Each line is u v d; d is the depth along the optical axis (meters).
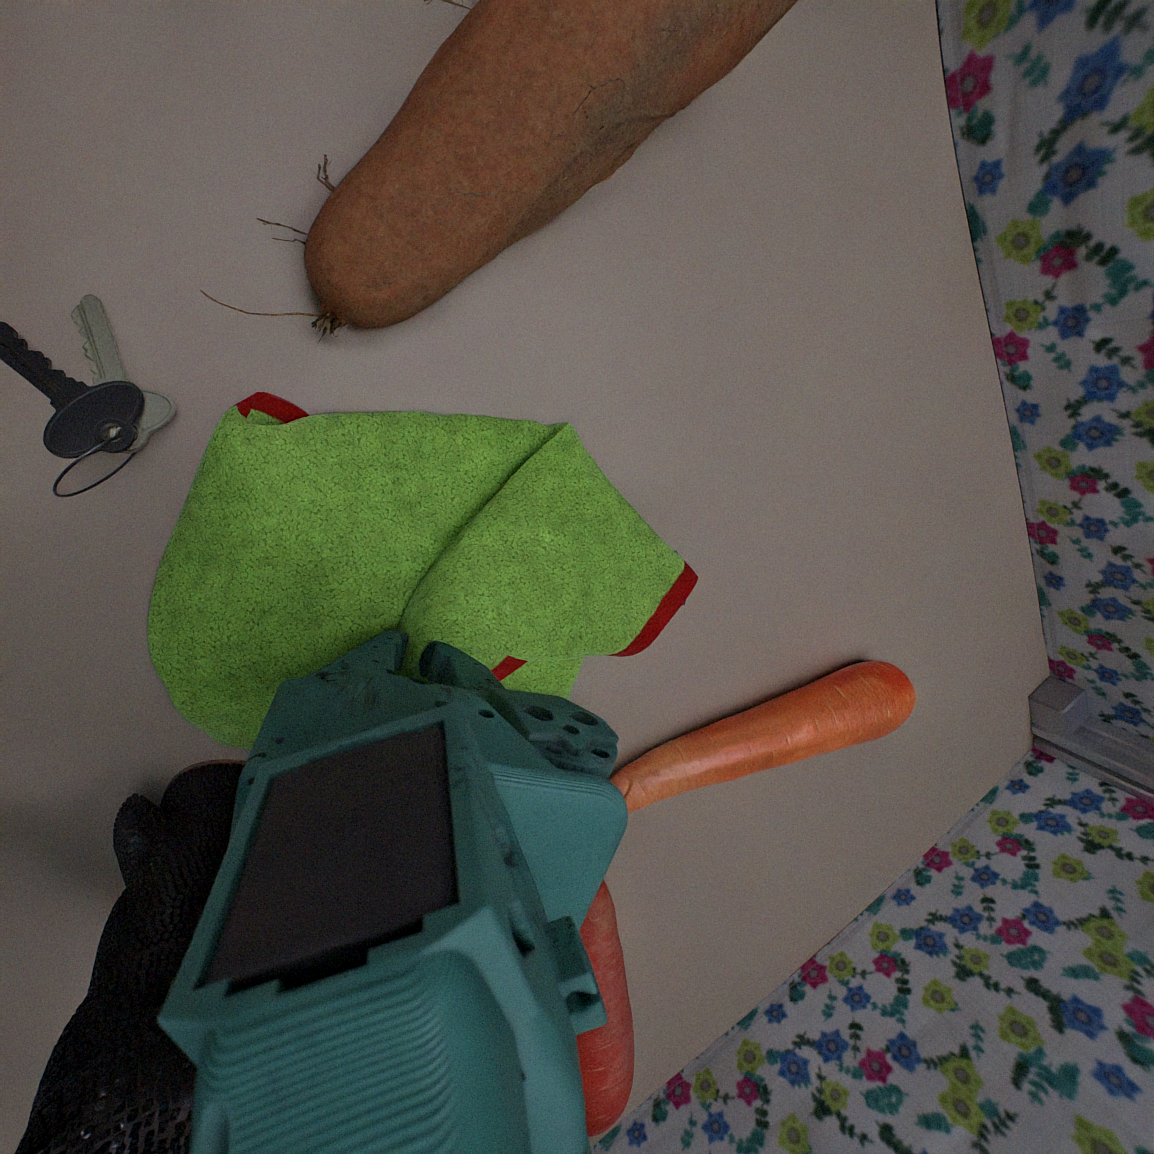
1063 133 0.232
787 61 0.224
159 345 0.180
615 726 0.286
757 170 0.233
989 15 0.230
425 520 0.205
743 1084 0.372
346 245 0.158
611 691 0.279
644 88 0.158
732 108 0.222
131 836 0.186
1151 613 0.325
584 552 0.214
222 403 0.191
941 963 0.368
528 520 0.206
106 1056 0.121
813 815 0.361
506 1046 0.050
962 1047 0.333
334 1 0.171
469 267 0.178
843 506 0.299
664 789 0.277
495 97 0.147
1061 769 0.420
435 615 0.180
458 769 0.069
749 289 0.247
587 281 0.223
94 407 0.162
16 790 0.200
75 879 0.216
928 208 0.268
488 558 0.196
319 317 0.176
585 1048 0.281
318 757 0.079
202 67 0.165
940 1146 0.309
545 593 0.202
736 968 0.382
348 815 0.066
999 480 0.339
